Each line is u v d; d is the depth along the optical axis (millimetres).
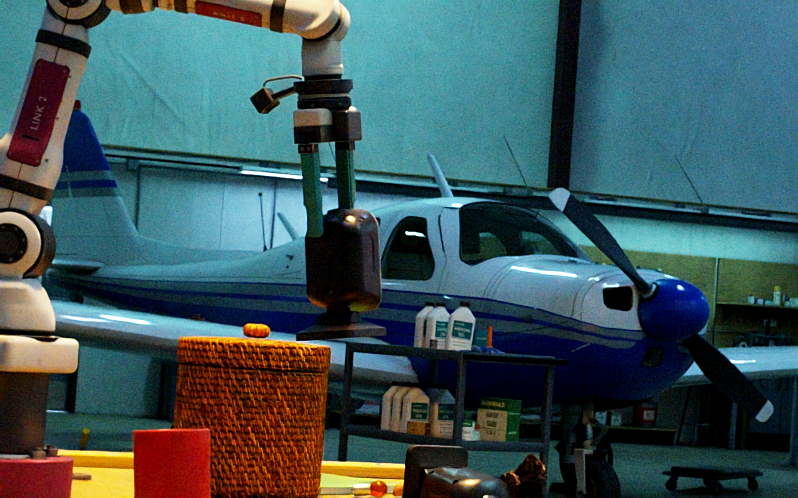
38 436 2336
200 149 19069
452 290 10751
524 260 10722
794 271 21178
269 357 2479
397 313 11089
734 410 20111
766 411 10642
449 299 10752
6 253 2314
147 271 14188
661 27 20938
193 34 19045
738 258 20950
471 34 20134
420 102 19910
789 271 21155
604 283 10120
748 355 12901
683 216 20089
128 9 2359
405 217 11349
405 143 19860
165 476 2129
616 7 20736
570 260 10729
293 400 2496
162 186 18657
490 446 7837
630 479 14529
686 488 13990
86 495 2434
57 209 15819
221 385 2479
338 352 10784
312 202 2358
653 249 20576
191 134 19037
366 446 16354
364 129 19693
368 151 19710
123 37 18796
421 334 8515
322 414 2559
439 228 11056
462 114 20083
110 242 14971
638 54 20842
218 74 19134
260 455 2476
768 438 21074
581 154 20574
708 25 21146
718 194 21172
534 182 20374
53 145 2344
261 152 19296
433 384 8455
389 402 8398
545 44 20443
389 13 19813
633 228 20491
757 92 21362
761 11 21384
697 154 21081
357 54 19674
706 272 20783
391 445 16734
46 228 2355
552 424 19424
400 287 11096
